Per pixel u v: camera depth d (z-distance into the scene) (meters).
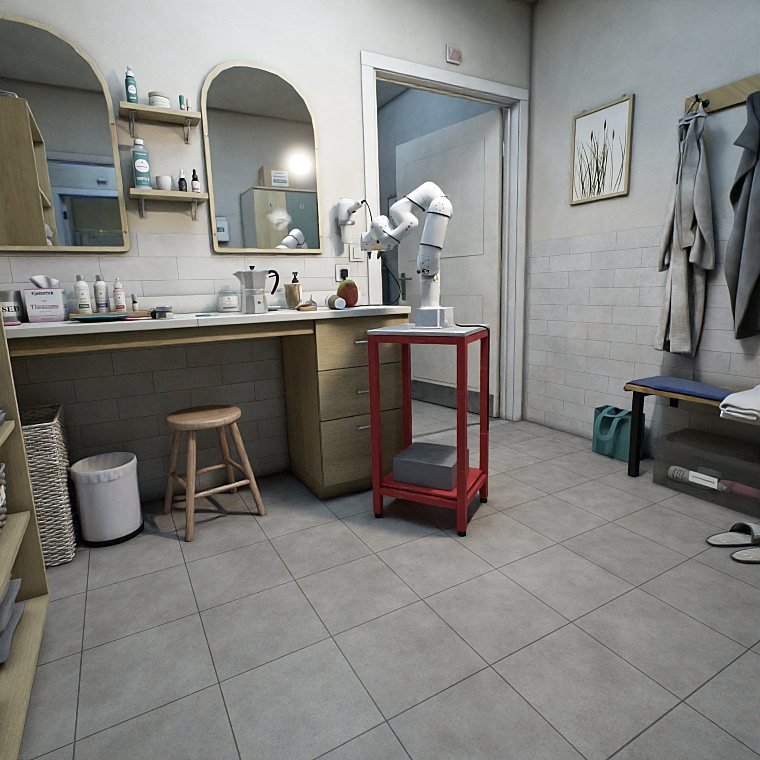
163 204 2.053
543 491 2.164
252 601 1.460
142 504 2.159
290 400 2.363
